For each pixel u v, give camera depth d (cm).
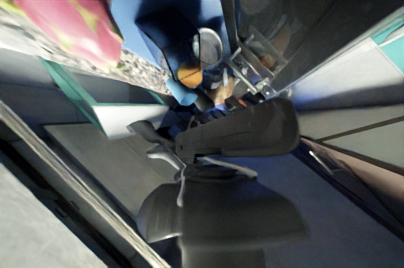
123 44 14.9
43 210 10.0
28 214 7.7
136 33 14.5
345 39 7.6
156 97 65.1
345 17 6.8
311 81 54.3
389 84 31.3
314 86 55.3
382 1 5.4
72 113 91.7
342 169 34.1
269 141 6.9
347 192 55.2
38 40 11.0
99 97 66.3
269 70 19.3
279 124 6.7
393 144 21.5
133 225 101.8
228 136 10.4
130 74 19.9
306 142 43.8
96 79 55.4
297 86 66.7
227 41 24.9
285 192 96.9
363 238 51.1
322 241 57.1
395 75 28.9
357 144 26.2
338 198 71.4
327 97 54.1
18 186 10.0
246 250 6.9
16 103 64.5
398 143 21.1
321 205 72.8
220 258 6.5
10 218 6.0
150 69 21.2
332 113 50.9
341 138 31.2
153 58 19.1
